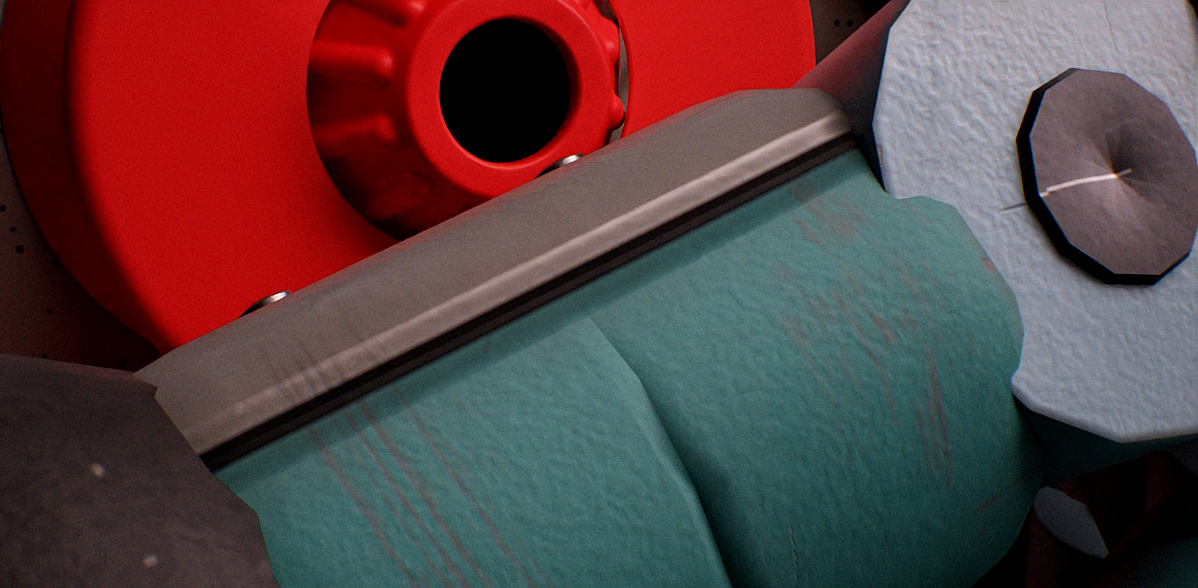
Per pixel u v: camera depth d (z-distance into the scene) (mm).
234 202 214
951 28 56
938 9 56
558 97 318
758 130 55
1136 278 55
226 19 210
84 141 206
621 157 56
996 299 53
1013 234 55
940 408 51
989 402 52
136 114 207
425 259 51
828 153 54
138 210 209
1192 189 57
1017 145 56
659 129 58
